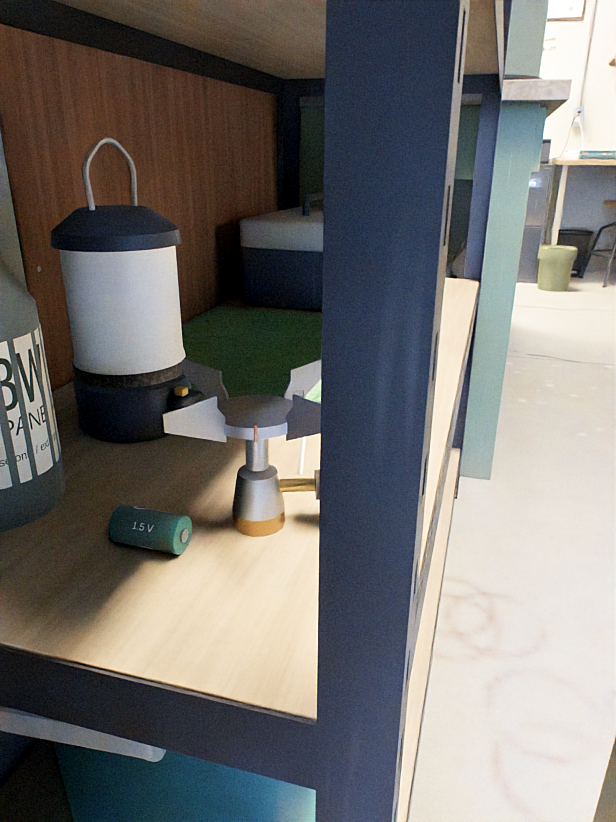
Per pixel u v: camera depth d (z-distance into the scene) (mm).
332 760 297
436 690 975
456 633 1091
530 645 1065
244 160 1189
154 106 867
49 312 706
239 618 362
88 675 328
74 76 702
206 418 388
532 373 2387
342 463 236
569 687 982
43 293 693
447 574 1244
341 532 248
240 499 435
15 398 418
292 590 386
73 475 521
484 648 1058
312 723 297
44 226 682
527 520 1429
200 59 950
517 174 1326
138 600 376
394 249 202
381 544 245
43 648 340
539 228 3907
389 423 225
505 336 1457
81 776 564
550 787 827
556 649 1057
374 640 264
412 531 239
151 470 530
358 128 191
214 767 506
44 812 668
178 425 372
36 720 527
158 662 331
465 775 842
